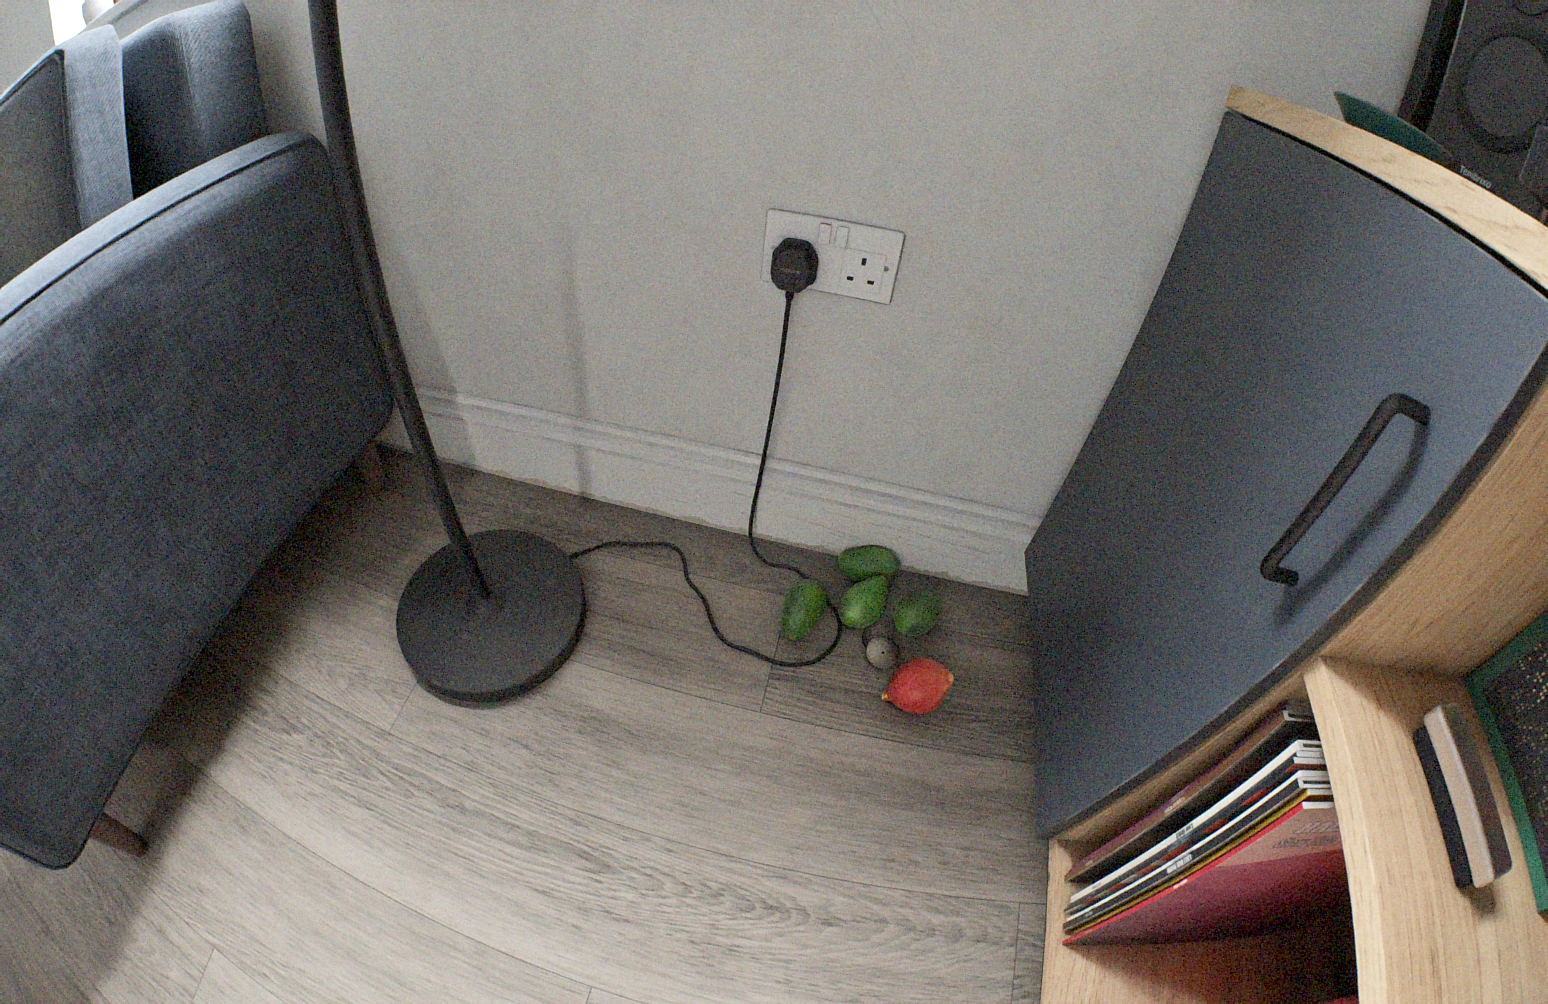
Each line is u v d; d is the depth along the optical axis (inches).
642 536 35.53
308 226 22.21
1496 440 5.72
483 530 34.51
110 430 14.19
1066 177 19.77
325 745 23.42
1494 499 6.25
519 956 18.68
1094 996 15.28
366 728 24.57
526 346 31.11
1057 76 17.29
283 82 21.51
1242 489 13.72
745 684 29.32
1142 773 15.26
